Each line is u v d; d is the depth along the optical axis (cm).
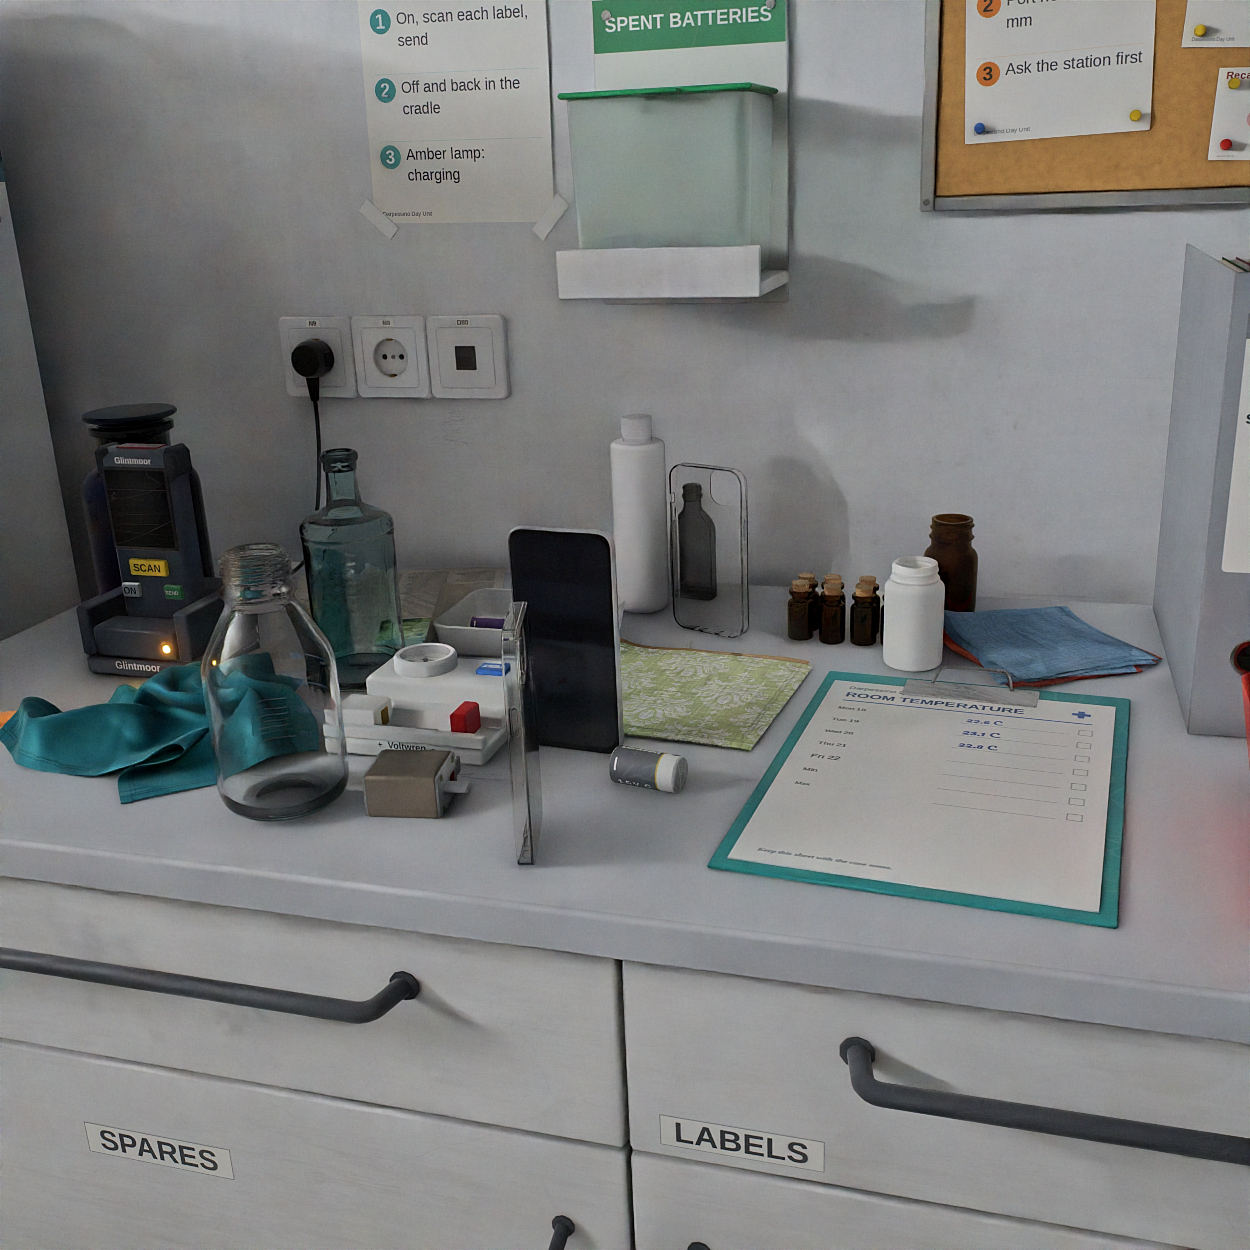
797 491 129.6
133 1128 94.3
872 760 91.2
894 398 124.1
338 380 138.6
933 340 121.4
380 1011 80.1
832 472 128.0
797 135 119.1
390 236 132.9
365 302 136.3
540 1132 83.7
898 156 117.3
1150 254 114.0
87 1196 98.1
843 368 124.6
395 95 128.2
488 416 136.4
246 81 132.3
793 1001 75.1
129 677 113.6
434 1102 85.3
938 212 117.8
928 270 119.6
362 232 133.9
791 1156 78.5
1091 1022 68.3
